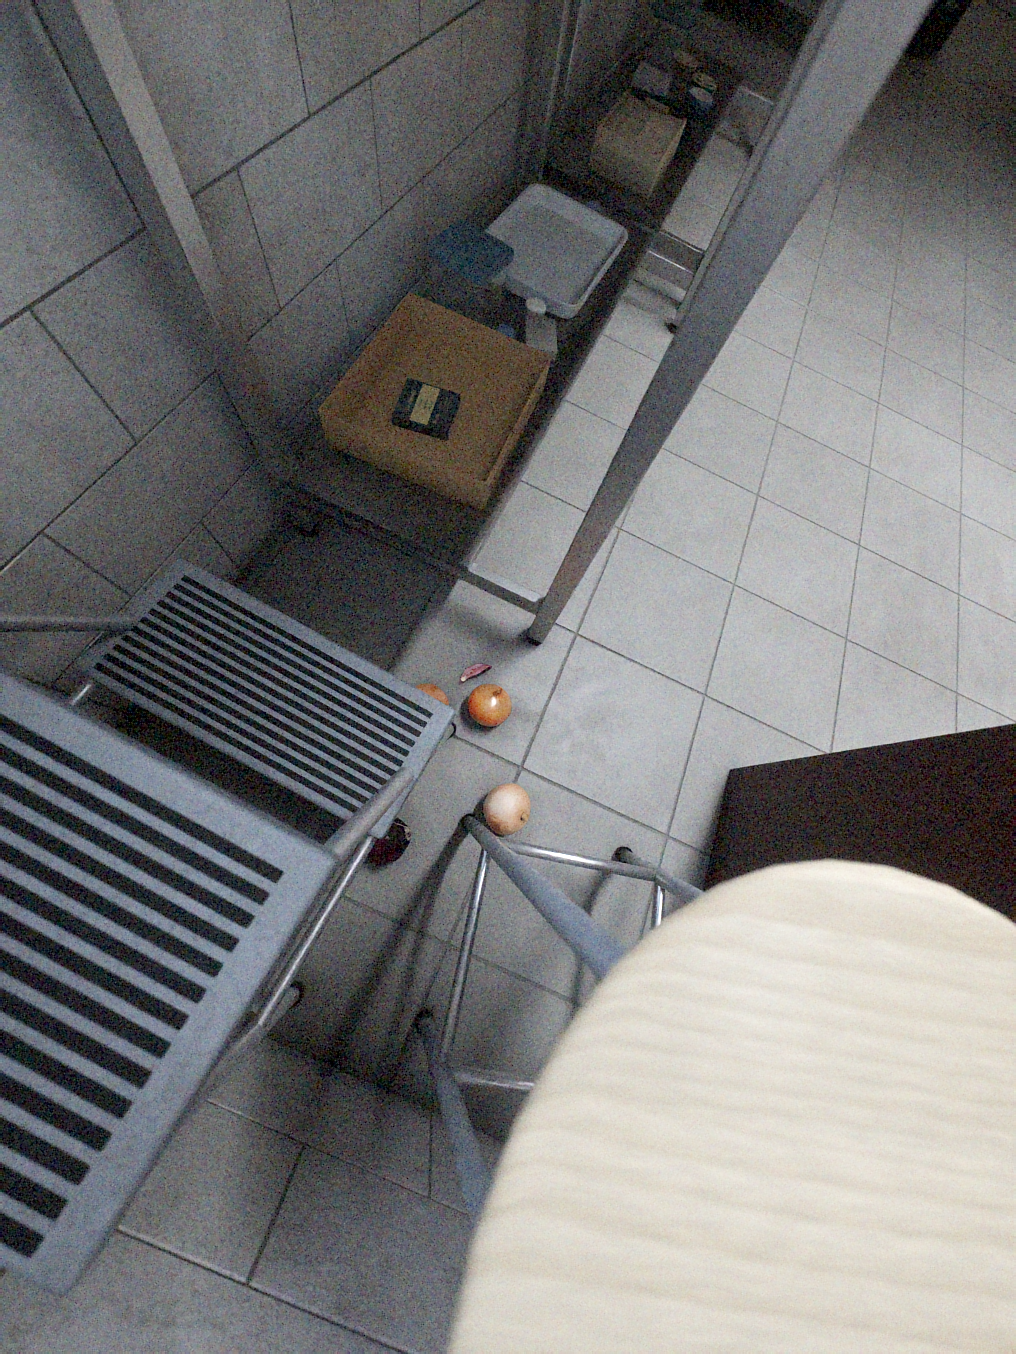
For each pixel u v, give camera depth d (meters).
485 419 0.800
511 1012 0.661
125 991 0.243
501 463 0.740
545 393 0.871
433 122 0.757
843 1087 0.149
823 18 0.767
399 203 0.766
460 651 0.833
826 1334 0.128
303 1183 0.419
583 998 0.684
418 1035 0.632
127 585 0.597
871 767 0.562
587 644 0.887
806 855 0.596
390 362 0.819
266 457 0.669
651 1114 0.136
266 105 0.495
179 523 0.631
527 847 0.564
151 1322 0.282
